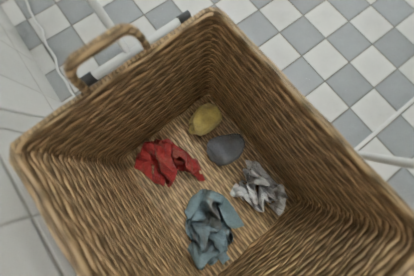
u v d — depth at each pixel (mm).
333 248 243
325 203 307
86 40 468
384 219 213
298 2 494
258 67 227
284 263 278
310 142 234
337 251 237
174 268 294
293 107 218
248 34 474
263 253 326
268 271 285
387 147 420
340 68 457
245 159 407
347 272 206
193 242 360
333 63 460
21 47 434
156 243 306
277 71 207
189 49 258
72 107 200
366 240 222
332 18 485
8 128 249
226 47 259
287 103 222
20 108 295
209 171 401
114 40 174
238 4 492
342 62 461
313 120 207
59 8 486
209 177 399
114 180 323
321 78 452
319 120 198
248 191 355
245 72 257
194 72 326
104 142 298
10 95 294
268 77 226
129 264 222
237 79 287
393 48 469
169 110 372
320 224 296
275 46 468
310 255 259
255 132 356
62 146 237
